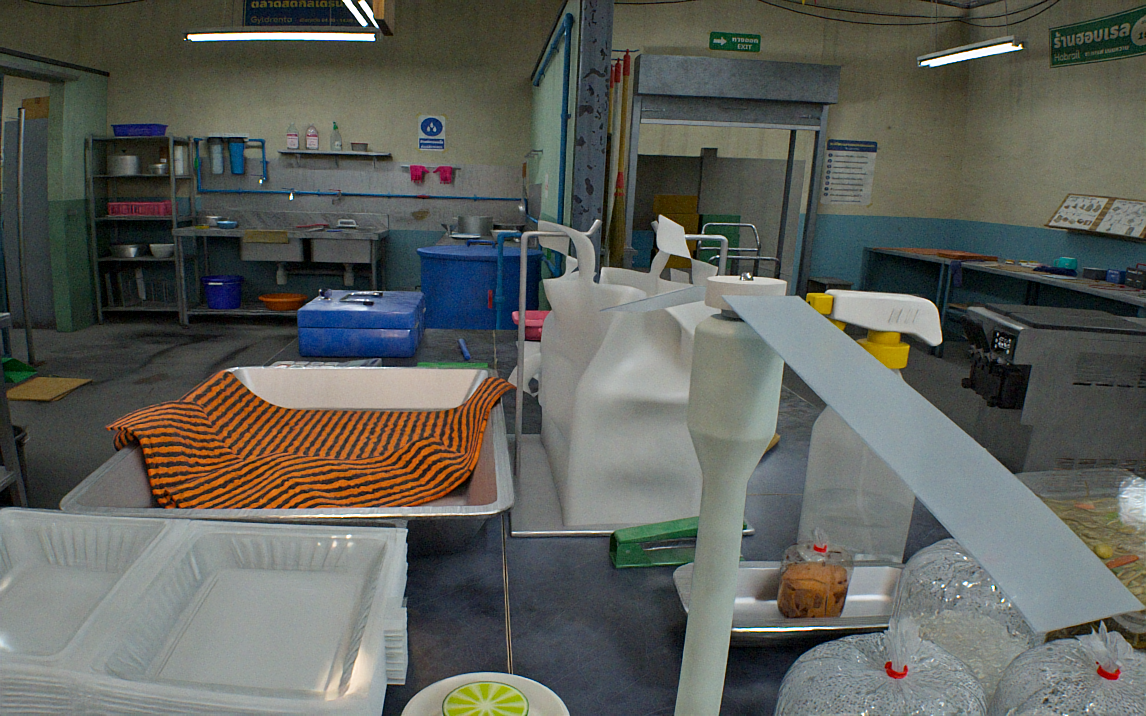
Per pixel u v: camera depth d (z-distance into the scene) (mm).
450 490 713
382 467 734
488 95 5972
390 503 681
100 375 4284
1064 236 5160
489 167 6111
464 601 537
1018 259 5700
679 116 6046
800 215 6519
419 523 575
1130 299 3585
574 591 555
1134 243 4433
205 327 5780
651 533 591
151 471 664
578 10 2960
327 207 6090
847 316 552
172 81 5742
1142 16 4149
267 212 6028
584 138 2947
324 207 6088
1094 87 4649
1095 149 4741
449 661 467
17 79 5589
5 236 5340
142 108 5774
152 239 6044
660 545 597
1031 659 288
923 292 6691
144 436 678
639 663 471
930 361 5337
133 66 5679
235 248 6117
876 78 6174
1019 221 5676
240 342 5283
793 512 705
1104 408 2583
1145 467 2631
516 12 5829
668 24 5940
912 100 6244
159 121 5813
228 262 6141
